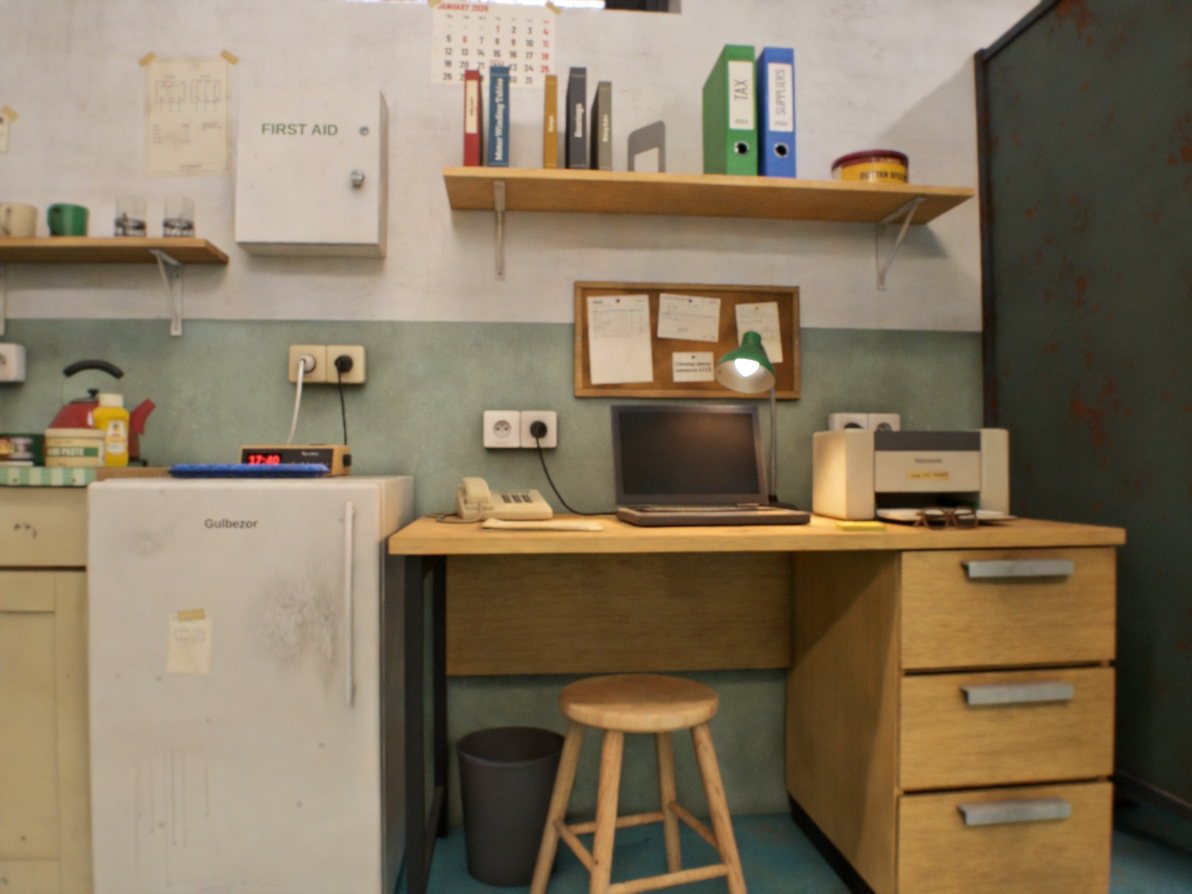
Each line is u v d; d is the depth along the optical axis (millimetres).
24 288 1945
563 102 2076
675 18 2108
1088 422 1772
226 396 1985
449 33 2052
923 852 1460
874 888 1546
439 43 2050
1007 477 1728
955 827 1467
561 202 1988
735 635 2025
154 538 1426
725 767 2078
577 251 2072
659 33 2103
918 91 2165
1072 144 1811
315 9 2024
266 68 2010
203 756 1425
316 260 2012
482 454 2039
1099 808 1494
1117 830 1927
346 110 1896
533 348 2056
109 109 1972
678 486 1843
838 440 1758
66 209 1840
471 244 2048
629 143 1969
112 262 1953
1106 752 1497
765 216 2095
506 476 2044
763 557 2035
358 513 1459
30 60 1956
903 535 1457
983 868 1470
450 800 2014
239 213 1869
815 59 2141
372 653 1456
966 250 2168
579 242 2073
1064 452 1853
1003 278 2089
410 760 1404
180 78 1988
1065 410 1849
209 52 1998
